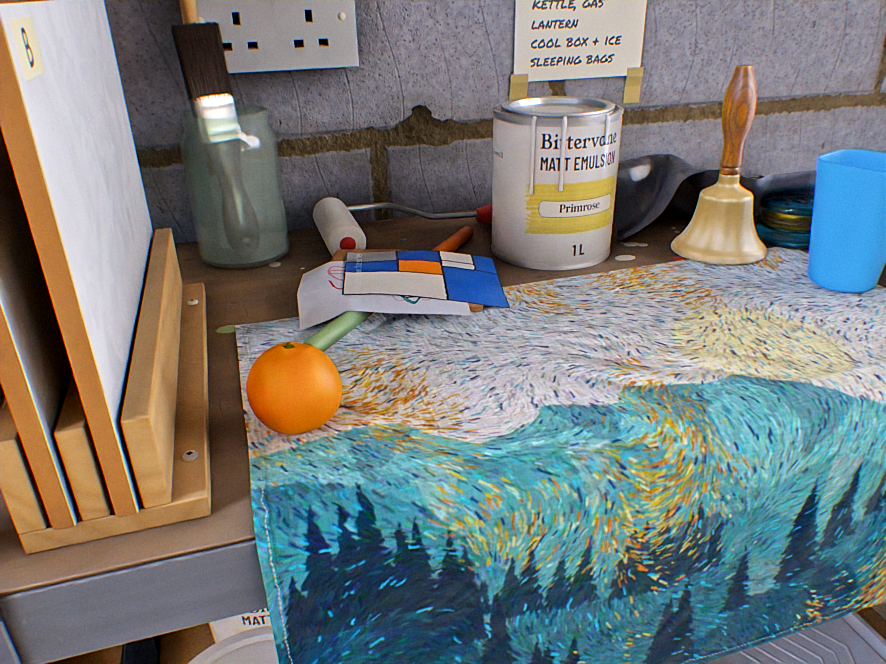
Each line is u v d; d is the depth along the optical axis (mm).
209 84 579
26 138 236
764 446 384
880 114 890
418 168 733
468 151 742
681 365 444
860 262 517
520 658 391
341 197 721
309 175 701
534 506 347
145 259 466
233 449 374
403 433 383
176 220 680
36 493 297
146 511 315
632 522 372
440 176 744
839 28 817
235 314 529
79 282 270
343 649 350
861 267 519
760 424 385
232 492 342
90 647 310
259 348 476
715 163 844
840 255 522
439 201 756
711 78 793
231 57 602
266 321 517
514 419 392
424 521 332
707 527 397
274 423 362
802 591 453
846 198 504
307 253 646
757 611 446
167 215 675
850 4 808
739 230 595
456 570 349
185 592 313
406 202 745
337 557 323
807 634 724
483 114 729
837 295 535
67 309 265
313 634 339
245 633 586
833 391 406
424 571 343
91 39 387
